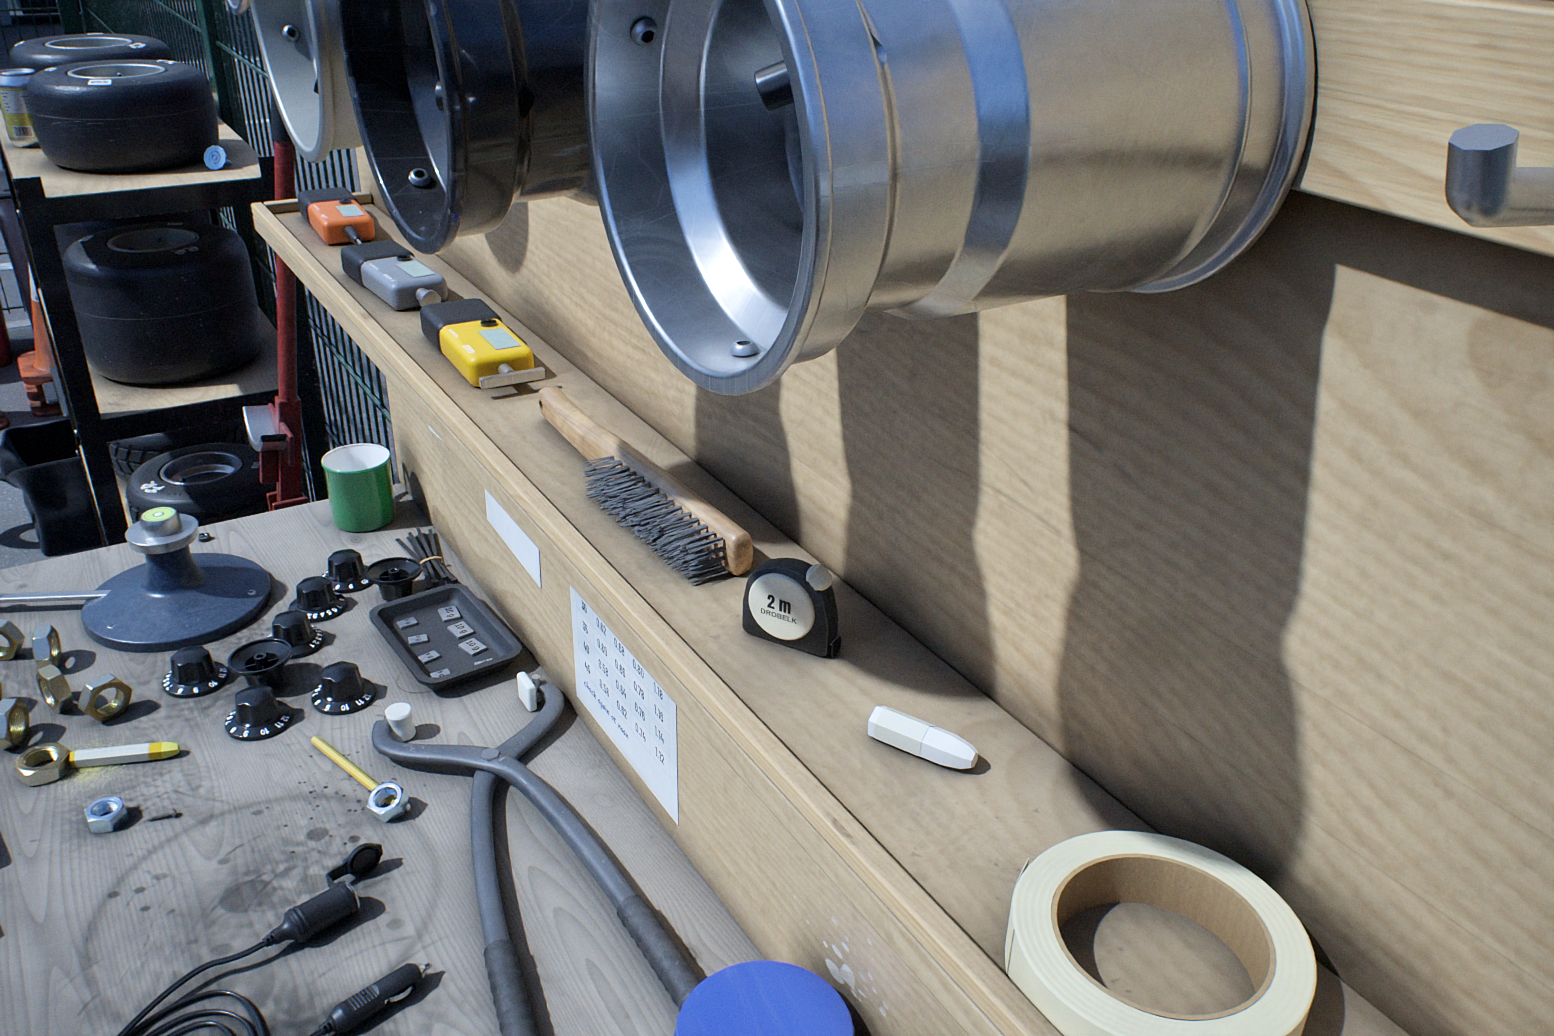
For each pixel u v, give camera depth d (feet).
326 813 3.584
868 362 2.141
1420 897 1.434
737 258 1.336
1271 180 1.284
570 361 3.344
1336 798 1.503
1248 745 1.604
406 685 4.134
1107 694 1.813
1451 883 1.394
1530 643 1.253
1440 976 1.435
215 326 6.692
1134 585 1.714
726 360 1.244
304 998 3.012
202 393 6.655
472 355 3.124
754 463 2.581
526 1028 2.863
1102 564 1.759
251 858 3.419
